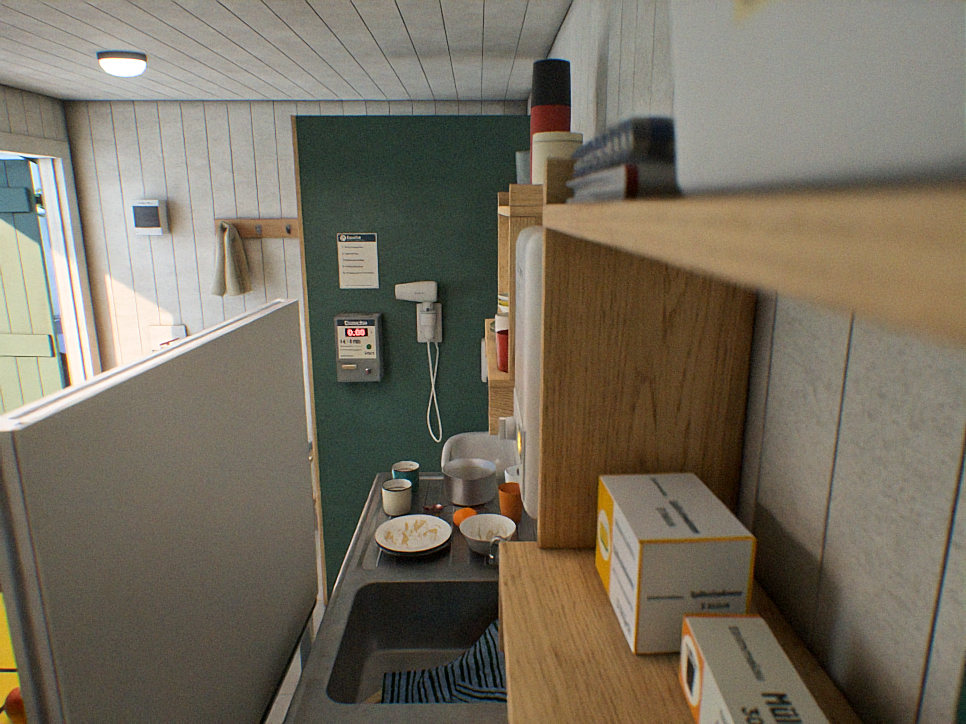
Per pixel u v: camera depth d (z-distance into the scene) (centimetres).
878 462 42.8
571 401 63.0
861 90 12.2
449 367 273.5
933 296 8.6
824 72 13.4
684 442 64.2
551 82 137.9
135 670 79.7
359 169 254.6
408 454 282.1
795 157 14.9
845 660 46.8
